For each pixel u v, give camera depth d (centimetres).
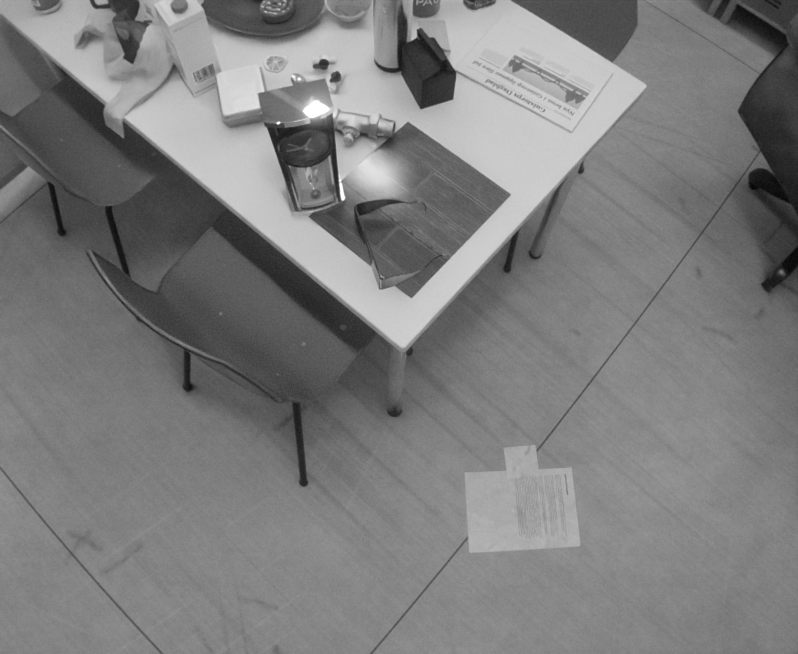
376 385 181.1
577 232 202.8
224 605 157.1
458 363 184.5
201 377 180.2
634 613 159.5
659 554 165.4
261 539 163.9
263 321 139.2
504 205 119.1
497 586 161.4
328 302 140.7
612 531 167.6
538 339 188.2
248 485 169.1
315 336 137.4
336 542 164.4
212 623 155.3
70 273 191.3
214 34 134.0
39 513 163.5
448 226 116.5
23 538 160.6
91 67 129.8
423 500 169.3
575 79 131.3
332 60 129.8
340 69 130.8
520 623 158.0
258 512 166.5
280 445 173.6
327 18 136.6
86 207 200.5
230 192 118.3
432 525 166.9
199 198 203.0
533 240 193.0
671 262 199.9
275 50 132.5
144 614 155.2
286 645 154.1
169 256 194.6
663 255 200.8
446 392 181.1
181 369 180.8
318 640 154.9
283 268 144.0
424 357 184.8
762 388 184.6
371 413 178.0
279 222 116.1
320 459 172.6
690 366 186.5
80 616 154.0
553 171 122.6
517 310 191.5
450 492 170.4
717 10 245.5
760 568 164.3
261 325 138.8
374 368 183.1
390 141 123.5
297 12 135.8
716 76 232.7
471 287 193.9
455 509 168.7
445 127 125.7
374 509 168.0
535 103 128.2
